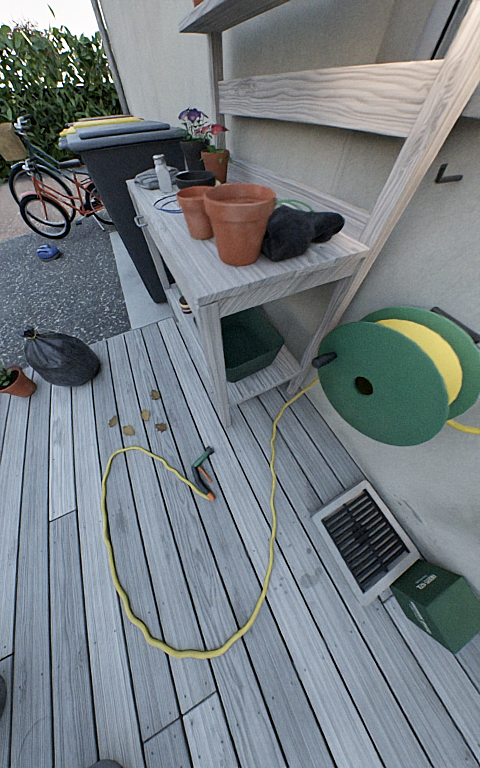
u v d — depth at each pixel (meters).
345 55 0.381
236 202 0.362
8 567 0.737
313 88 0.404
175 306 1.154
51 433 1.045
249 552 0.773
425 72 0.262
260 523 0.827
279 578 0.727
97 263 2.043
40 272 1.985
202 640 0.641
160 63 1.127
